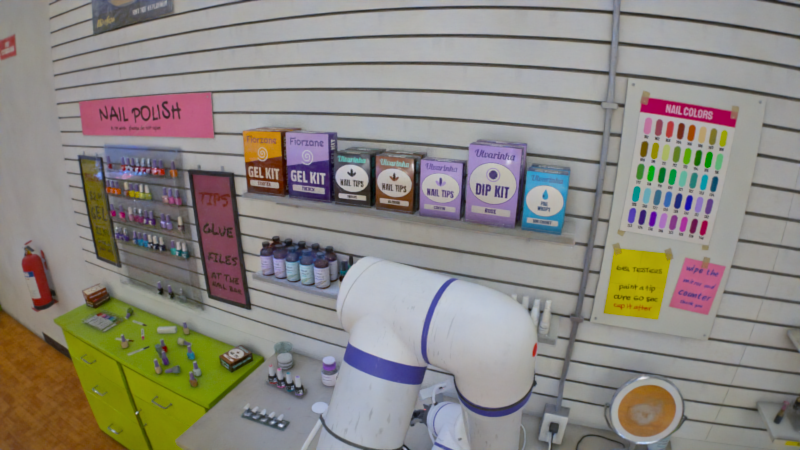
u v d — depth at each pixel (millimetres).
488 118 1133
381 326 548
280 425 1287
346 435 530
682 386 1139
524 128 1106
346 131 1302
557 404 1209
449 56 1119
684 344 1103
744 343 1041
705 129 920
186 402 1551
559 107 1055
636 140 995
